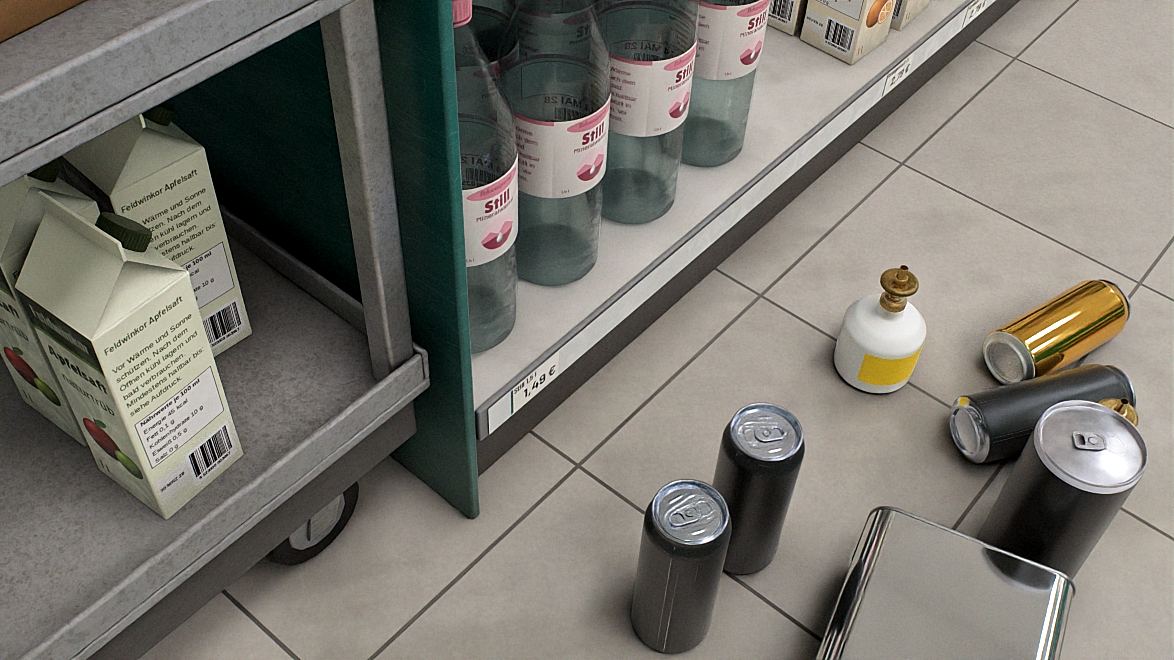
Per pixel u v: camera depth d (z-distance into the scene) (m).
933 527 0.939
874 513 0.957
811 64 1.301
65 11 0.597
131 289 0.683
